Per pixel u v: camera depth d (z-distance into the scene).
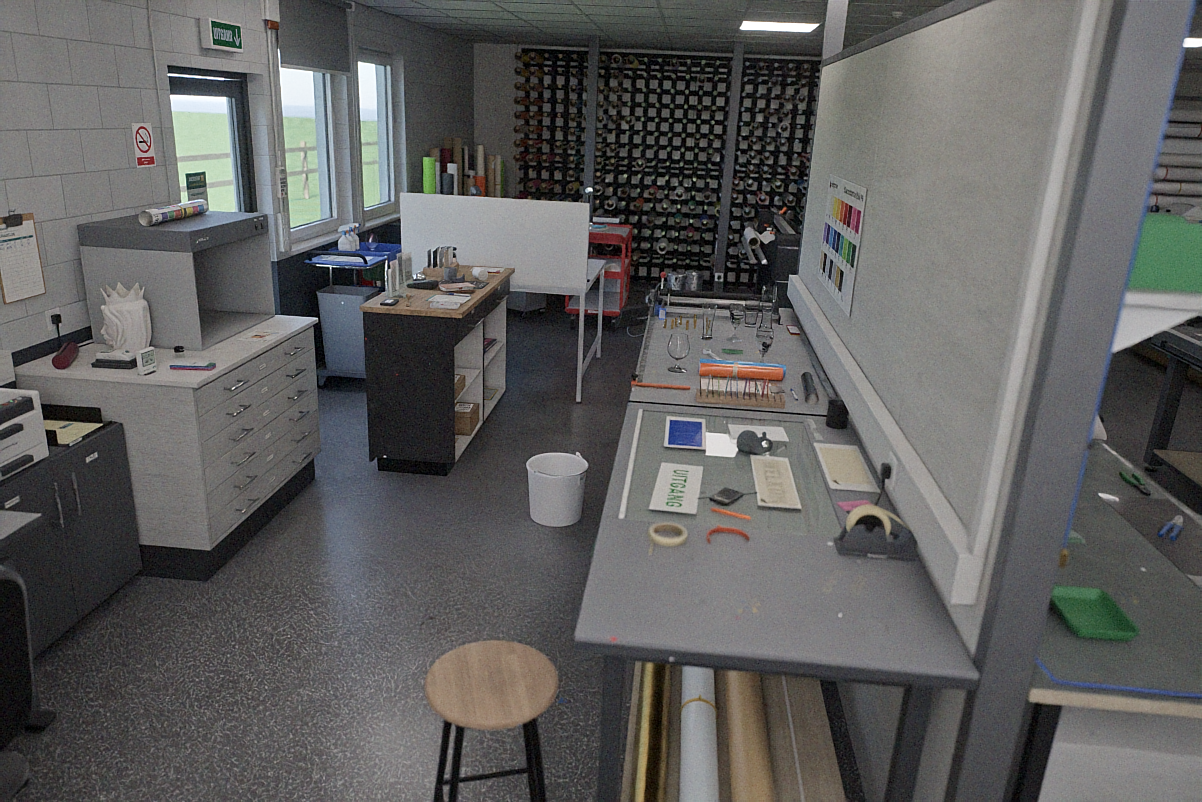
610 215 9.897
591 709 2.979
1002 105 1.907
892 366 2.703
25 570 2.940
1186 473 4.929
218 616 3.410
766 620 1.931
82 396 3.419
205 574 3.634
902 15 5.592
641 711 2.579
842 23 4.619
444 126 9.104
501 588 3.704
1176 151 9.348
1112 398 6.810
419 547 4.014
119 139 3.952
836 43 4.652
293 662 3.153
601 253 10.607
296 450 4.340
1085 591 2.113
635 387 3.533
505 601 3.608
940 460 2.157
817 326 3.863
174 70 4.494
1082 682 1.797
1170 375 5.161
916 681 1.795
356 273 6.949
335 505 4.392
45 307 3.568
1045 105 1.674
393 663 3.174
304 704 2.937
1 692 1.832
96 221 3.740
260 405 3.925
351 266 5.801
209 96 4.864
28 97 3.394
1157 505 2.681
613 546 2.228
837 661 1.799
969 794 1.866
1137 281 1.604
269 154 5.369
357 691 3.014
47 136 3.509
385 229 7.545
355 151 6.633
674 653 1.833
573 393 6.314
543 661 2.209
